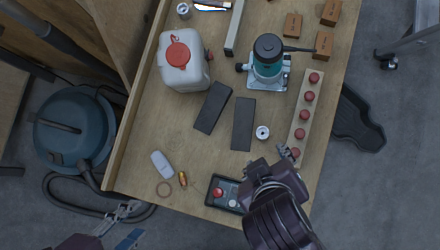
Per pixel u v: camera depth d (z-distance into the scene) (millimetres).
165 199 971
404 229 1666
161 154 973
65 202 1848
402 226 1669
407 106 1747
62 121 1406
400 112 1746
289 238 450
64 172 1473
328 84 967
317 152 944
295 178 558
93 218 1840
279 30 1004
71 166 1448
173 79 843
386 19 1821
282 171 561
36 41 1358
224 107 988
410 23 1804
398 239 1662
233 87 995
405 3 1822
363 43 1816
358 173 1727
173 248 1773
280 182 554
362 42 1818
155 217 1806
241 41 1012
